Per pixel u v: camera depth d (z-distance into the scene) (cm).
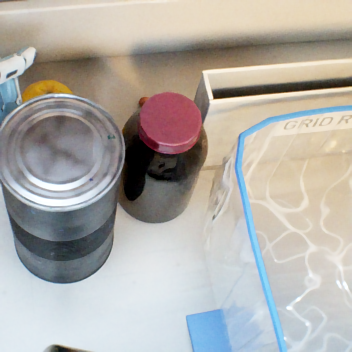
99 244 62.0
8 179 50.7
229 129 67.1
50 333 65.7
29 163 51.5
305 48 84.5
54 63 79.0
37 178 51.0
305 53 84.2
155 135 58.6
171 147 58.6
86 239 58.0
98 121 53.8
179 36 78.9
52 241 56.7
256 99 62.5
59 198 50.5
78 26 73.6
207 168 74.9
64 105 54.0
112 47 78.4
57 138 52.7
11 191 50.2
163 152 59.4
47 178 51.2
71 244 57.8
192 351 66.7
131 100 78.1
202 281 69.9
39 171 51.3
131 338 66.5
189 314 68.3
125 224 71.6
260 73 64.7
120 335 66.5
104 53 79.2
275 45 84.1
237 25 78.9
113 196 54.9
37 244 58.3
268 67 64.1
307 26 81.7
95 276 68.8
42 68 78.5
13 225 59.1
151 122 59.1
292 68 64.9
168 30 77.4
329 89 63.9
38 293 67.3
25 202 50.4
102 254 65.8
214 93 66.6
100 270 69.1
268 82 66.6
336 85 69.7
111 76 79.2
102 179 51.6
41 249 59.3
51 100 54.0
